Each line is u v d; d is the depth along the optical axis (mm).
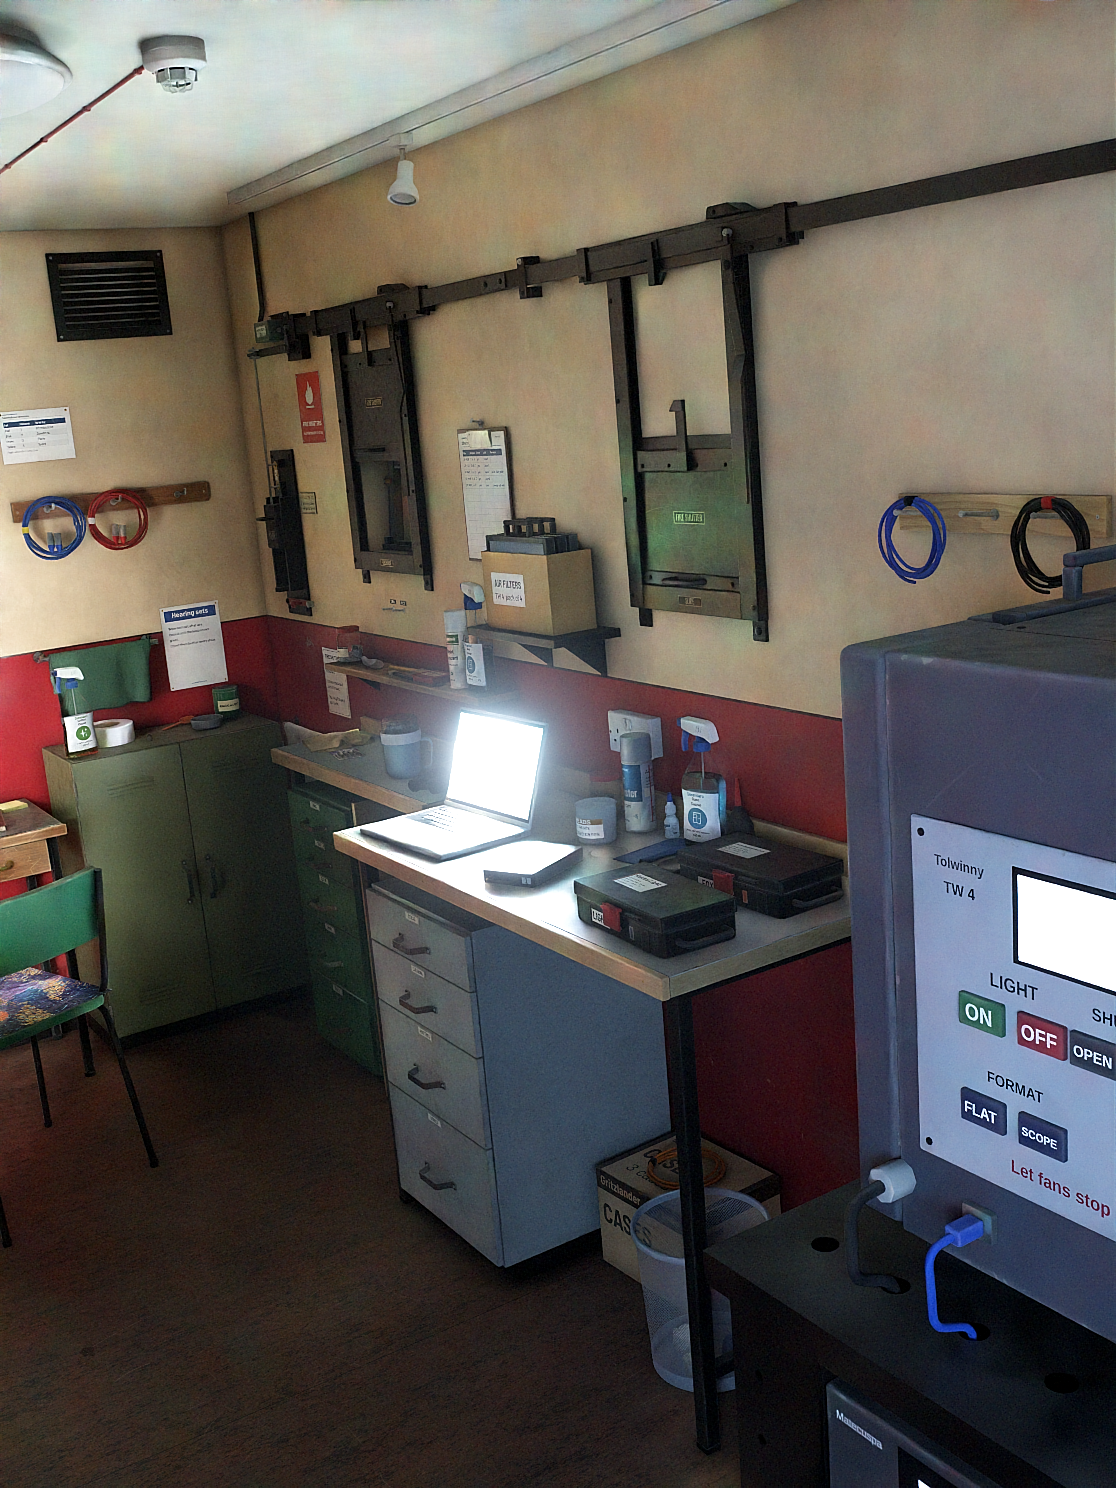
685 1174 2489
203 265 4620
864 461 2545
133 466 4593
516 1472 2600
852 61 2394
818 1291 1088
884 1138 1081
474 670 3630
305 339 4245
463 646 3714
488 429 3514
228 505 4773
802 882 2578
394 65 2685
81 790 4324
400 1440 2707
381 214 3769
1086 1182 923
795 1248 1145
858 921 1061
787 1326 1079
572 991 3131
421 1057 3253
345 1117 3996
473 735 3383
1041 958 919
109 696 4568
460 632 3705
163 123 3005
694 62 2704
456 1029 3080
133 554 4631
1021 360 2235
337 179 3926
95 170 3459
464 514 3705
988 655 945
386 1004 3357
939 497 2400
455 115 3201
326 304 4119
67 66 2467
